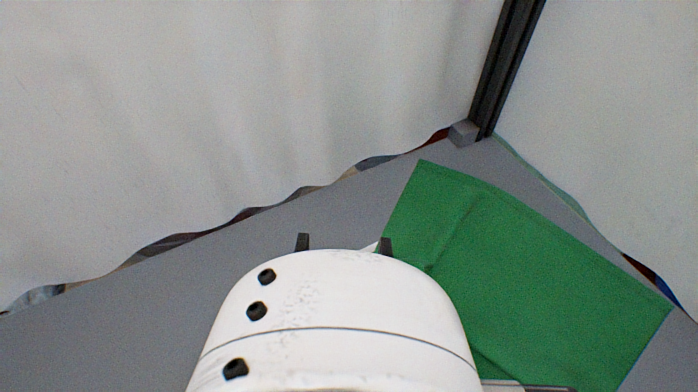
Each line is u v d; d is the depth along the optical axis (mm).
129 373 466
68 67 351
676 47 418
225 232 591
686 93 420
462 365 86
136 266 556
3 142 366
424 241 569
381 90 571
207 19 368
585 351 475
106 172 455
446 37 539
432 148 699
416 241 573
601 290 524
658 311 505
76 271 521
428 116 651
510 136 693
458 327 100
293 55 446
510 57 565
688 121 423
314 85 482
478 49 607
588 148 561
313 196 633
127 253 559
